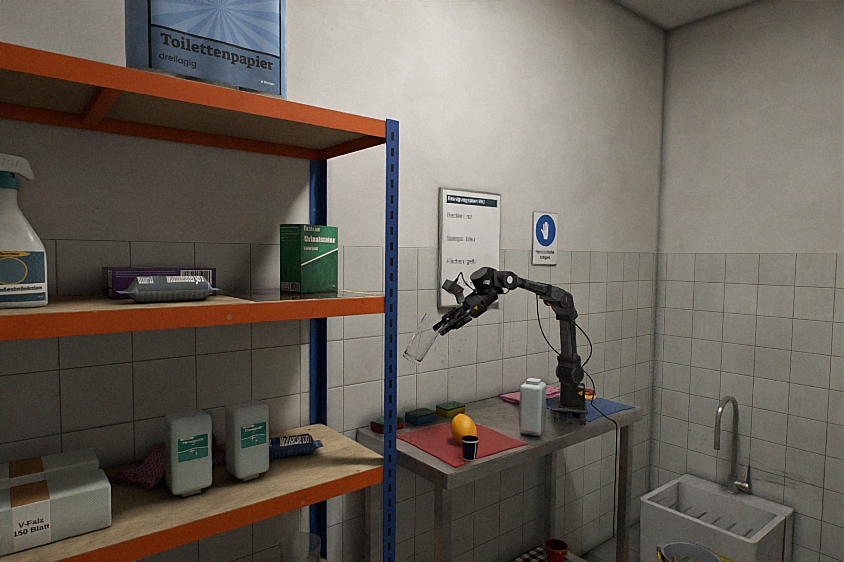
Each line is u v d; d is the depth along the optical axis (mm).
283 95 1197
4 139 1130
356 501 1747
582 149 2430
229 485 1190
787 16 2416
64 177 1200
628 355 2778
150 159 1309
